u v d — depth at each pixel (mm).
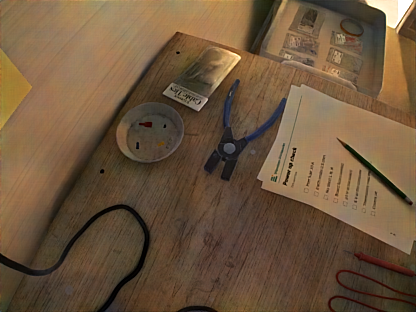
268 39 794
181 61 525
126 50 448
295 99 484
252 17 1311
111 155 445
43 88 311
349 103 482
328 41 821
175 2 535
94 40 363
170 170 433
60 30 298
